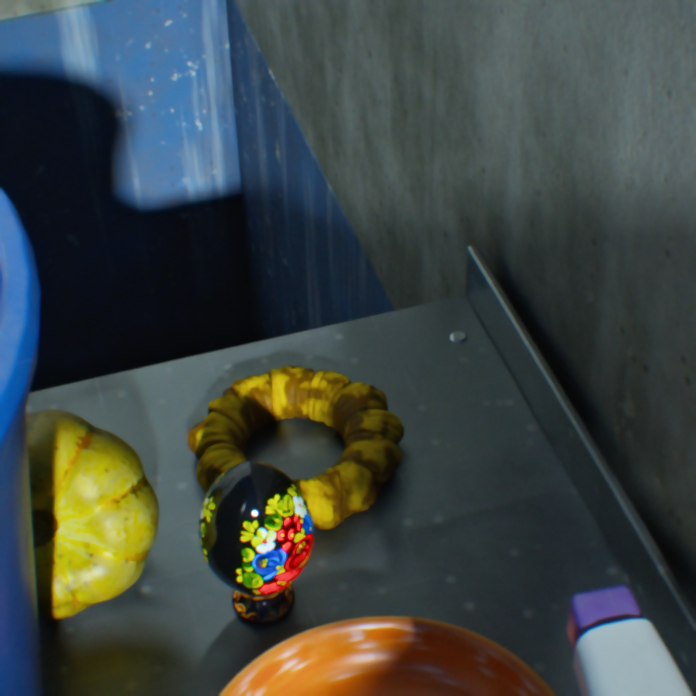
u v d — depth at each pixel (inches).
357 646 23.59
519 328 28.48
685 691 12.15
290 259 54.76
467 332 30.47
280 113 50.41
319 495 26.01
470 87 29.84
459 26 29.62
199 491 27.25
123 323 65.81
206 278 65.58
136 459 24.29
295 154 49.41
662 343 23.28
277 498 22.91
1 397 14.48
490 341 30.24
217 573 23.55
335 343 30.31
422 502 26.92
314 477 26.43
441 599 25.19
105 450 23.54
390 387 29.27
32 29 54.62
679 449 23.50
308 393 28.12
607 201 24.20
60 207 60.53
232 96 59.56
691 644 23.08
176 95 58.68
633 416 25.16
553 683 23.78
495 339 29.98
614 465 26.56
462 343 30.22
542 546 26.04
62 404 29.11
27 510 17.49
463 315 30.89
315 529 26.48
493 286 29.47
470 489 27.13
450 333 30.46
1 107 56.45
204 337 67.90
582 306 26.43
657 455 24.47
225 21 57.09
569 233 26.25
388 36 34.96
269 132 53.26
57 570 23.14
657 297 23.08
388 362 29.83
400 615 23.61
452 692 23.32
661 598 23.98
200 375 29.67
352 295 45.48
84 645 24.58
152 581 25.63
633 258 23.67
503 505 26.81
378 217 39.99
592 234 25.18
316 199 47.63
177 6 55.97
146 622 24.94
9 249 16.28
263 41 50.56
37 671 19.70
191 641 24.62
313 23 42.44
